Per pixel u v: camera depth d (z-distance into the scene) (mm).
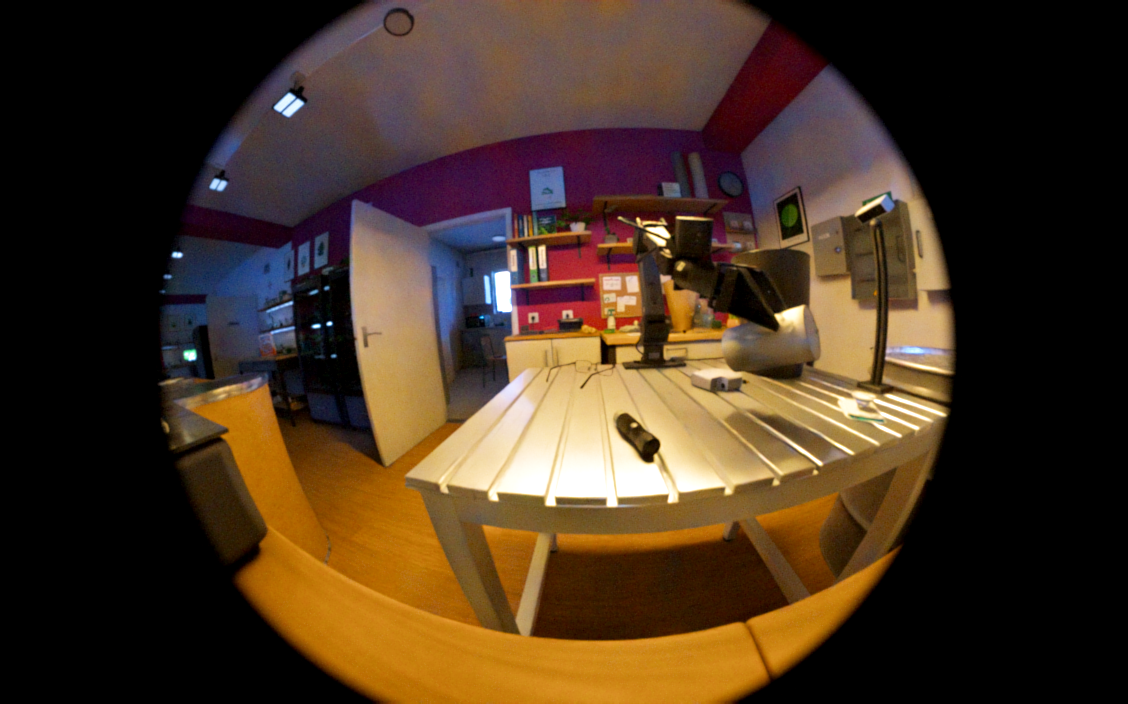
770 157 1284
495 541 931
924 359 342
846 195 762
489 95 1300
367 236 1393
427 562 772
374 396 1477
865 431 176
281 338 2605
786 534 668
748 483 175
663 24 683
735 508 190
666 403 412
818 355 223
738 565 623
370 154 1623
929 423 121
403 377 1799
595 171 1855
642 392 477
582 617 559
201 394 323
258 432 518
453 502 235
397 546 829
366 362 1429
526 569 780
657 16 637
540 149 1873
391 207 2109
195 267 1834
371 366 1473
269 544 55
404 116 1310
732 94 1061
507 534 978
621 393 484
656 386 507
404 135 1528
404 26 574
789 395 344
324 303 1910
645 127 1721
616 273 1954
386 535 882
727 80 997
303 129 997
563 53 971
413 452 1742
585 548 878
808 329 219
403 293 1822
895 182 435
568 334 1666
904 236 451
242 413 463
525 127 1734
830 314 1080
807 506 759
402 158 1836
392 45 680
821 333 1172
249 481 428
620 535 929
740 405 346
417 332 2006
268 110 662
